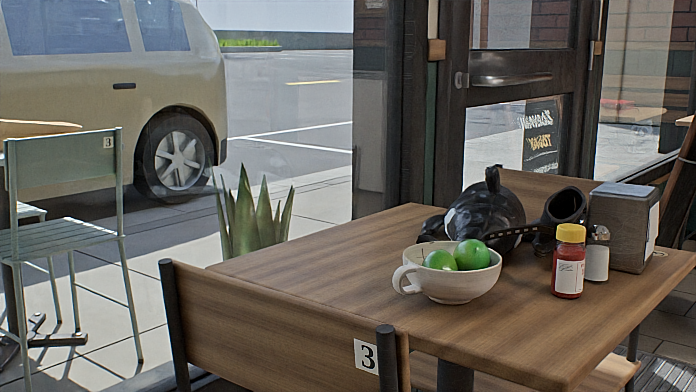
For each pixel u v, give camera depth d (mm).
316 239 1259
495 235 1029
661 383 2272
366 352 713
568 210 1123
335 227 1340
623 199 1066
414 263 930
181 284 886
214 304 854
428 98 1624
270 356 815
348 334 722
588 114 2461
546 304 954
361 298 972
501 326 880
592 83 2447
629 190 1097
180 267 877
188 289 880
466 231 1104
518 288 1016
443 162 1710
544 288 1016
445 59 1647
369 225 1356
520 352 806
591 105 2471
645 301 970
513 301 965
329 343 745
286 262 1127
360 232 1306
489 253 970
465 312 924
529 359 789
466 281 903
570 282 964
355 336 717
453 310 931
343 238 1266
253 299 804
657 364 2404
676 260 1151
